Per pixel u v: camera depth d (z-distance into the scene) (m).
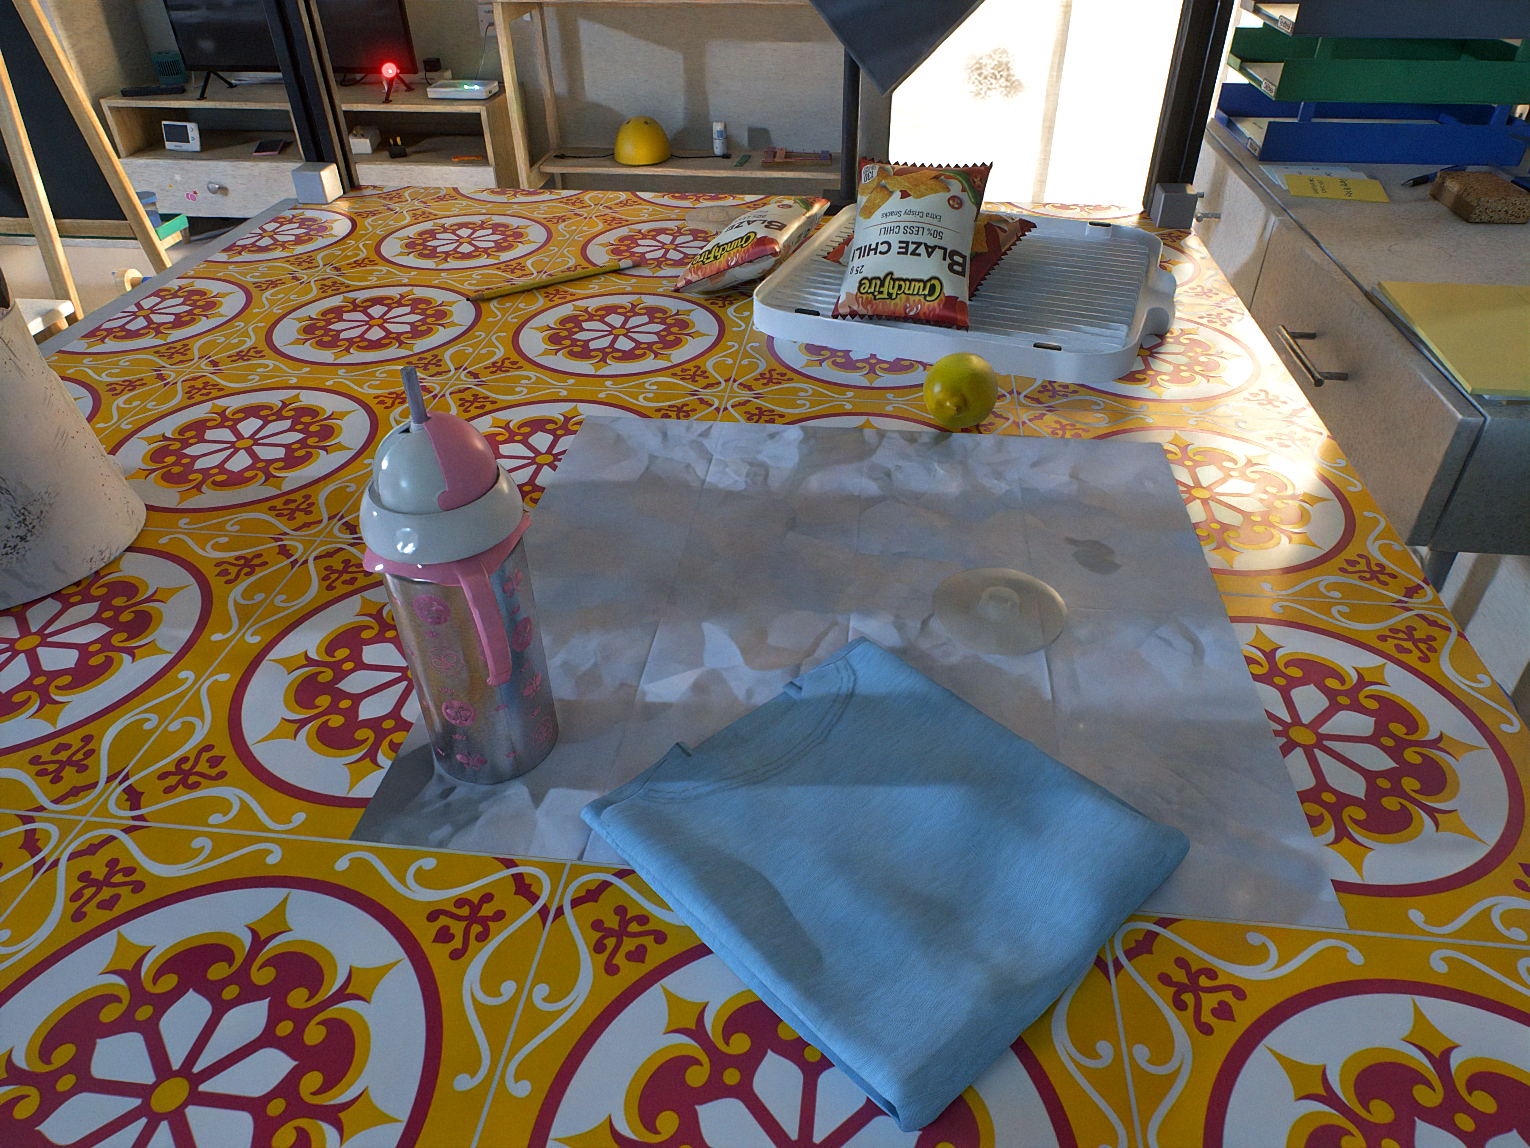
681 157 3.199
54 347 0.852
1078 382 0.778
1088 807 0.428
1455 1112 0.339
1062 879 0.398
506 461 0.689
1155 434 0.713
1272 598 0.563
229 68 3.069
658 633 0.541
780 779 0.450
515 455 0.695
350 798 0.451
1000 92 2.470
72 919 0.402
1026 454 0.691
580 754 0.471
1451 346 0.845
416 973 0.382
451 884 0.414
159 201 3.213
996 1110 0.340
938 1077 0.333
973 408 0.691
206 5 2.970
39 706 0.500
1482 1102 0.341
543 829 0.436
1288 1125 0.336
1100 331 0.824
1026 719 0.488
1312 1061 0.353
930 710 0.478
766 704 0.494
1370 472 0.918
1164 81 2.419
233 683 0.512
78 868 0.422
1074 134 2.503
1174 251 1.015
